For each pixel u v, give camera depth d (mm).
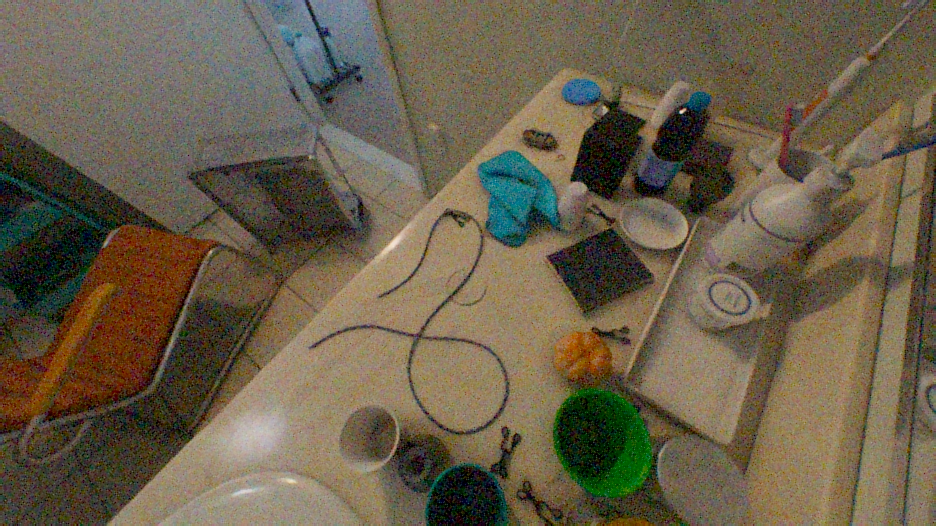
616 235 489
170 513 356
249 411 405
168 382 1292
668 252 482
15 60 1024
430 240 520
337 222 1520
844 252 394
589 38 674
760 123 604
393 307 465
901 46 444
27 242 1418
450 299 465
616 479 281
